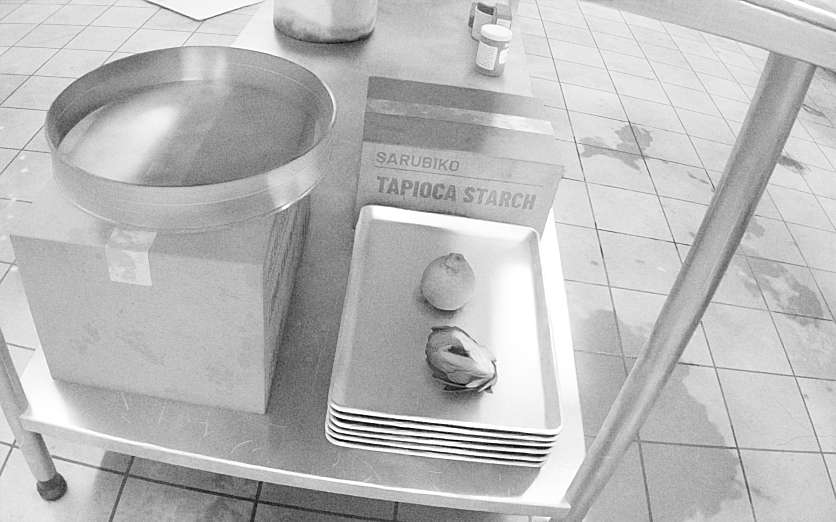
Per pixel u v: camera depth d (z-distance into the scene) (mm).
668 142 2010
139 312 740
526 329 930
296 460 806
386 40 1774
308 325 976
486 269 1013
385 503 999
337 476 797
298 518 960
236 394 824
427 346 787
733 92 2449
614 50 2543
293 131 897
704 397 1238
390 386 827
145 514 920
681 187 1815
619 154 1898
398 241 1035
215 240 714
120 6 2314
